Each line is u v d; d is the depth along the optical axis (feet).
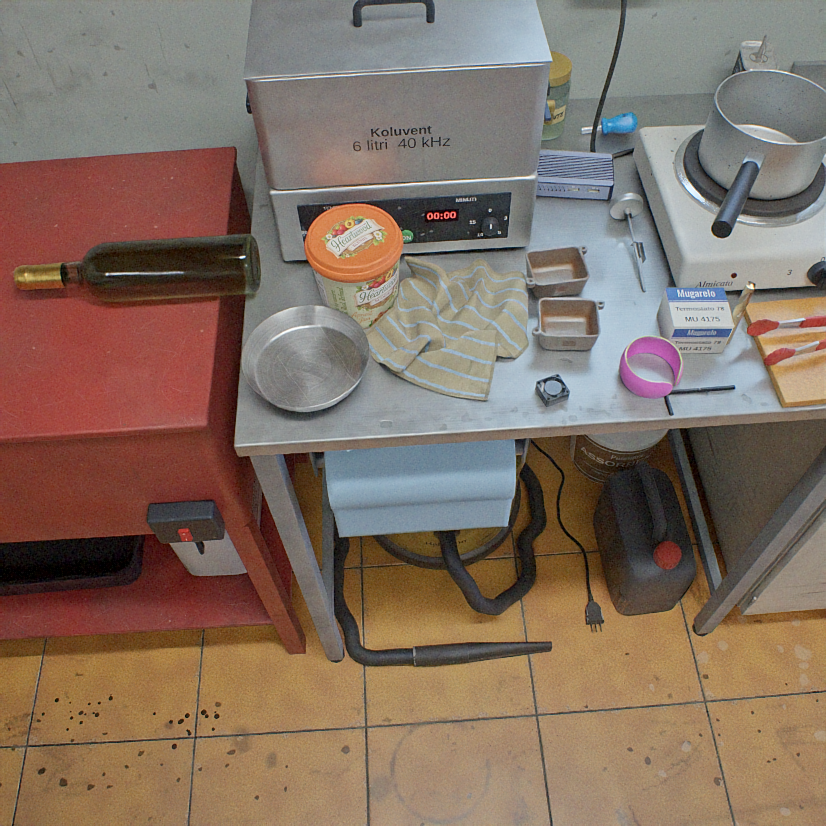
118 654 5.448
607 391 3.061
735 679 5.255
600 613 5.466
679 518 5.248
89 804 4.917
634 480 5.417
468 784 4.942
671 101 4.056
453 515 3.591
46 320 3.327
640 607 5.376
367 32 2.849
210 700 5.264
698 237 3.207
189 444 3.144
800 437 4.213
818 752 4.983
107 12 3.563
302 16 2.920
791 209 3.215
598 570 5.710
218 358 3.322
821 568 4.552
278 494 3.412
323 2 2.971
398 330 3.185
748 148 3.074
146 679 5.349
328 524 5.384
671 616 5.507
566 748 5.046
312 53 2.783
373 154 3.005
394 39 2.819
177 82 3.879
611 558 5.428
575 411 3.014
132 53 3.737
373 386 3.100
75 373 3.167
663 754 5.008
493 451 3.334
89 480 3.326
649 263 3.428
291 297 3.367
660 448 6.259
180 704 5.253
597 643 5.417
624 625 5.481
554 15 3.713
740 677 5.261
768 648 5.363
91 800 4.930
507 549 5.818
